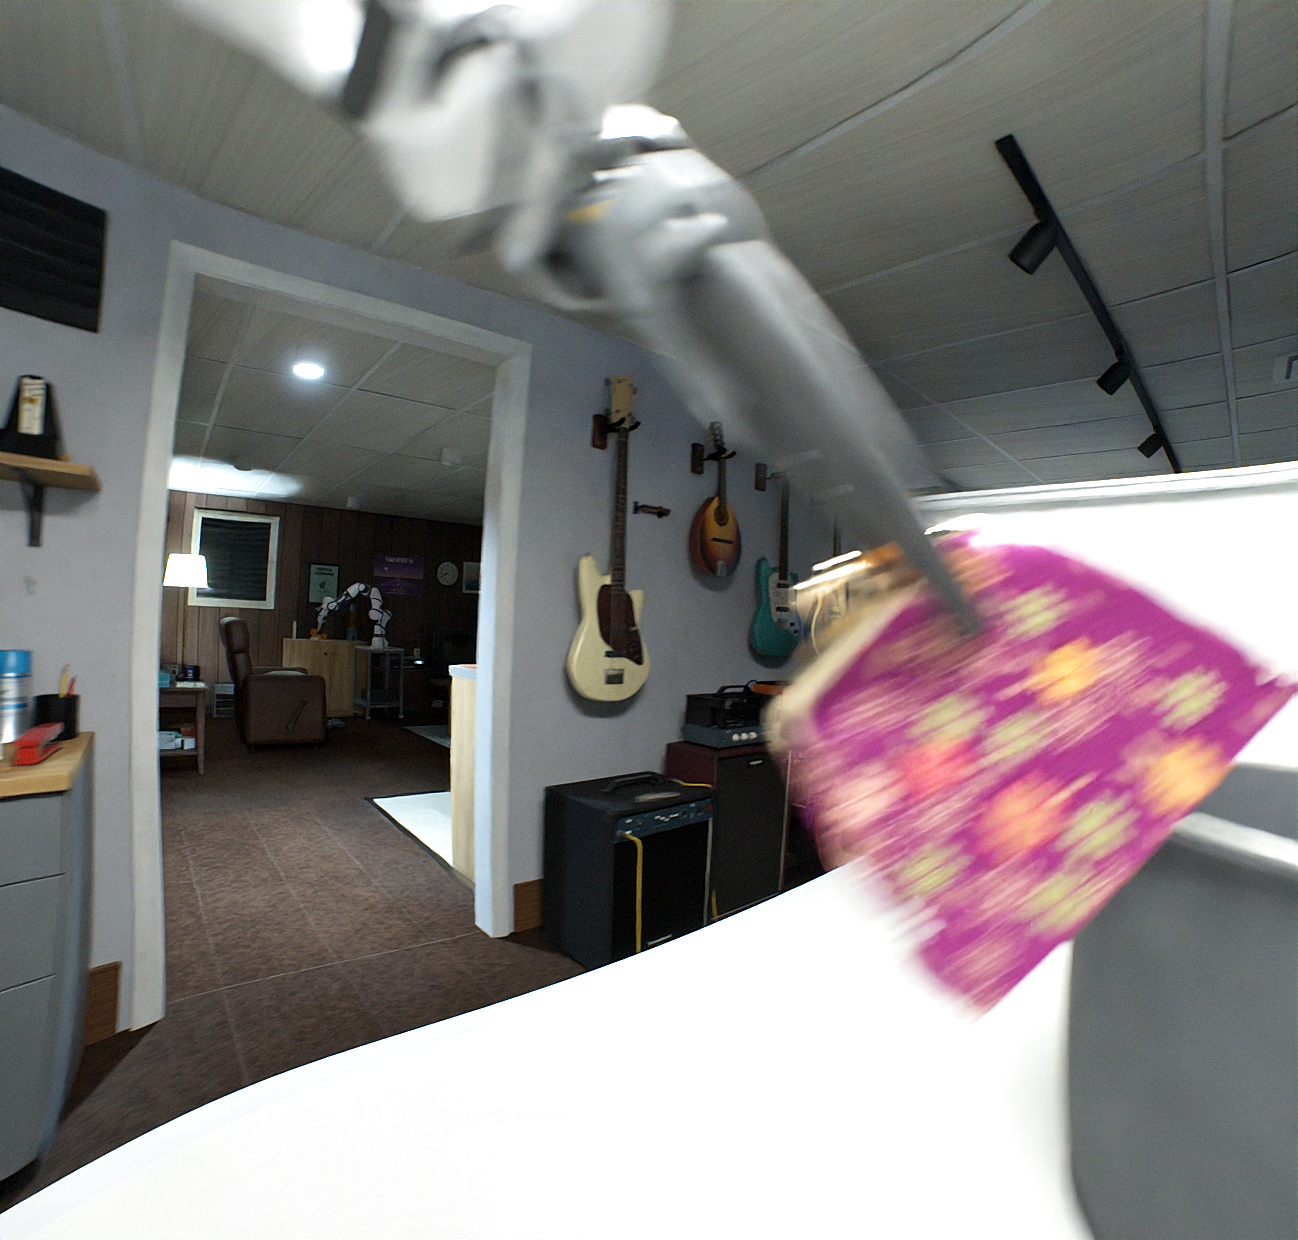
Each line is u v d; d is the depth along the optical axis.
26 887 0.968
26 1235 0.305
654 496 2.563
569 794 2.027
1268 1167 0.218
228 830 2.772
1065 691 0.140
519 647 2.171
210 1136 0.343
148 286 1.380
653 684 2.576
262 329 2.248
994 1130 0.372
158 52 1.076
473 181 0.172
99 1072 1.245
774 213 1.561
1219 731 0.126
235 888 2.179
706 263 0.142
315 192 1.451
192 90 1.144
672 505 2.629
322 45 0.248
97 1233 0.299
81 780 1.125
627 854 1.910
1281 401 2.379
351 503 5.958
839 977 0.588
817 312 2.118
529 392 2.171
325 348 2.473
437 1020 1.557
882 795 0.149
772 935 0.687
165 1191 0.314
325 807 3.341
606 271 0.163
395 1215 0.303
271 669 5.081
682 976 0.593
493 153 0.168
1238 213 1.355
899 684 0.156
